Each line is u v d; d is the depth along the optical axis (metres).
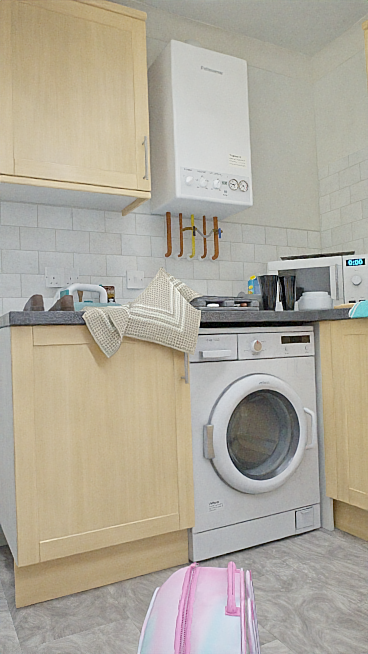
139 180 1.954
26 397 1.451
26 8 1.774
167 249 2.291
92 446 1.544
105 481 1.559
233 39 2.521
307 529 1.962
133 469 1.604
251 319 1.816
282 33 2.501
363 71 2.509
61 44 1.831
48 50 1.807
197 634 0.616
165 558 1.710
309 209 2.788
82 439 1.530
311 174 2.806
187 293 1.764
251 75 2.634
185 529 1.751
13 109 1.740
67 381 1.515
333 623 1.341
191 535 1.728
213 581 0.721
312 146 2.818
